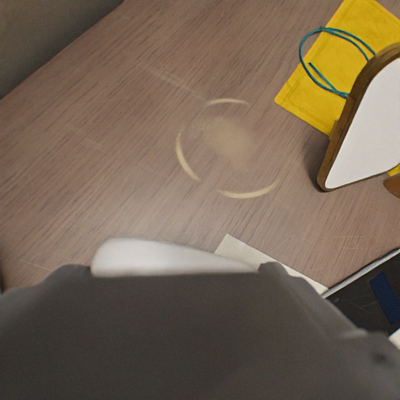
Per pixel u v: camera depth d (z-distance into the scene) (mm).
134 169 204
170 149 216
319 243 243
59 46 217
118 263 95
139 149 208
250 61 261
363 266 253
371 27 332
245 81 254
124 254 96
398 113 190
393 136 218
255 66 261
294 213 241
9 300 72
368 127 188
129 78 217
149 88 221
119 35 222
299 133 261
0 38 174
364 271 242
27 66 202
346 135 184
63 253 177
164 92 225
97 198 191
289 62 277
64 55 204
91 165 194
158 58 230
